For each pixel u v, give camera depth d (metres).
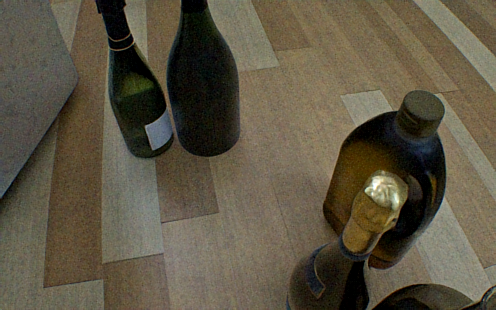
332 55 0.844
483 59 0.862
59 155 0.657
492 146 0.686
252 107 0.736
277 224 0.581
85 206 0.593
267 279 0.527
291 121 0.715
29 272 0.518
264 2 0.985
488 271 0.529
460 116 0.734
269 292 0.515
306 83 0.782
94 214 0.585
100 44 0.866
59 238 0.556
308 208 0.600
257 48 0.854
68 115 0.720
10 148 0.553
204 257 0.546
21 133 0.573
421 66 0.831
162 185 0.622
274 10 0.960
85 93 0.759
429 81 0.799
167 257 0.544
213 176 0.635
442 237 0.567
